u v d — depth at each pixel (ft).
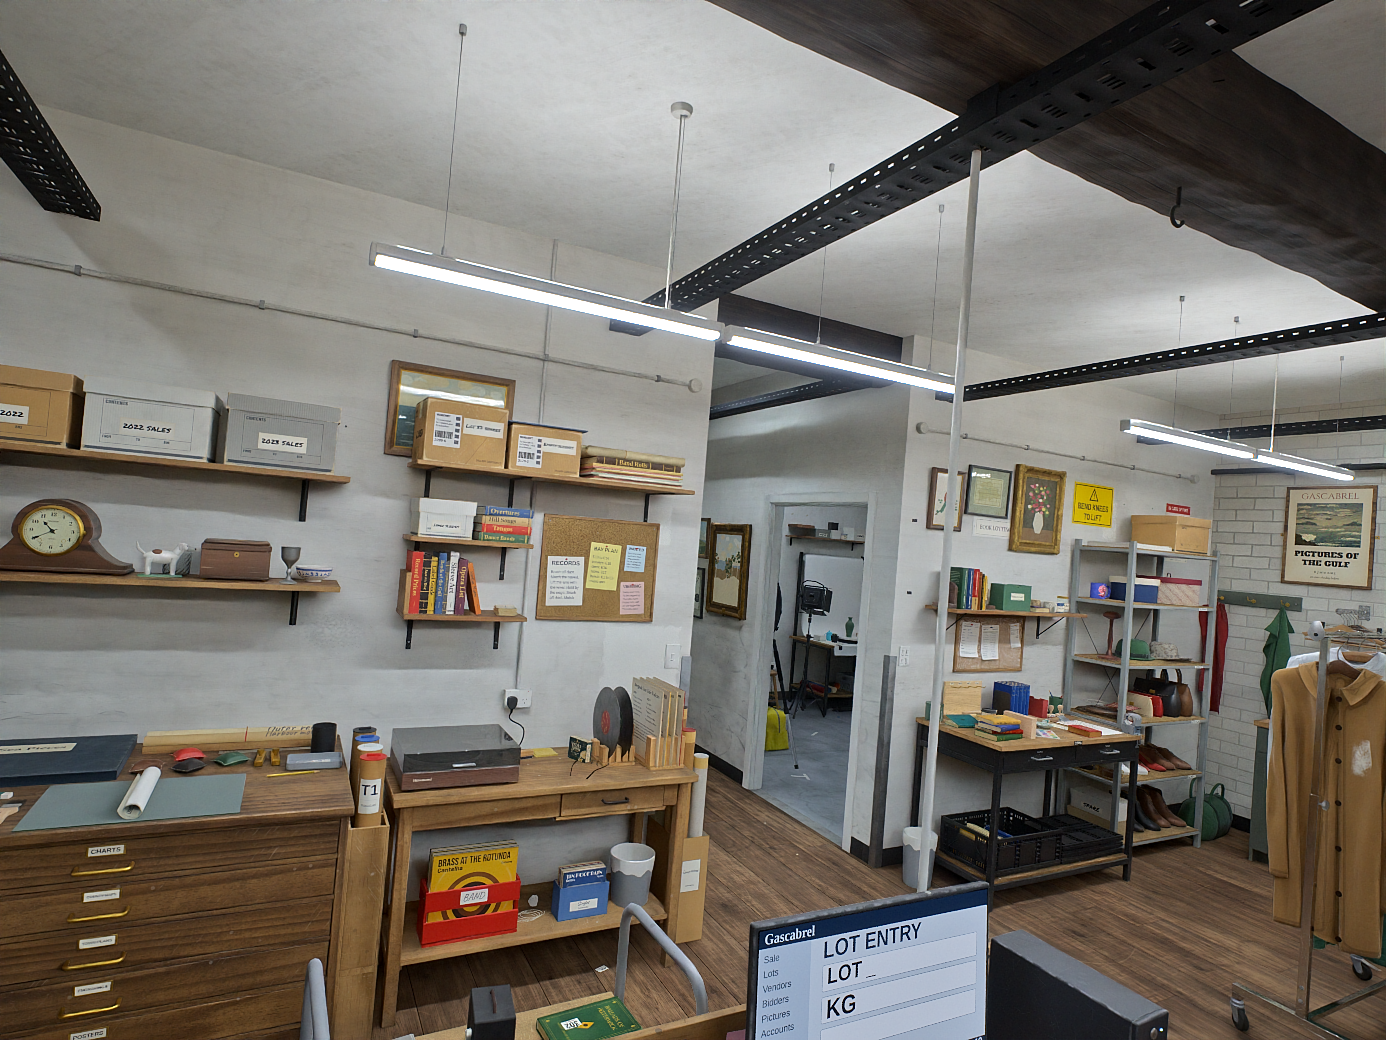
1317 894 9.701
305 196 9.522
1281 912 9.907
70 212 8.330
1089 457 16.706
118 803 6.987
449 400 9.428
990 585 15.341
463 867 9.199
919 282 11.539
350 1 6.210
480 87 7.293
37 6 6.607
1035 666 16.016
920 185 6.165
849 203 6.589
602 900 10.103
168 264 8.878
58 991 6.421
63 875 6.422
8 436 7.586
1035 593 15.972
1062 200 8.595
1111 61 4.479
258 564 8.785
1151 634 17.882
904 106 7.040
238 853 7.014
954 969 4.644
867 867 14.038
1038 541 15.843
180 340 8.946
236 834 7.003
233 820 6.930
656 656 11.905
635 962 10.315
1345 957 12.085
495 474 10.097
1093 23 5.155
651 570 11.799
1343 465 16.493
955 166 5.823
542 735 11.077
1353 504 16.448
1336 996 10.901
